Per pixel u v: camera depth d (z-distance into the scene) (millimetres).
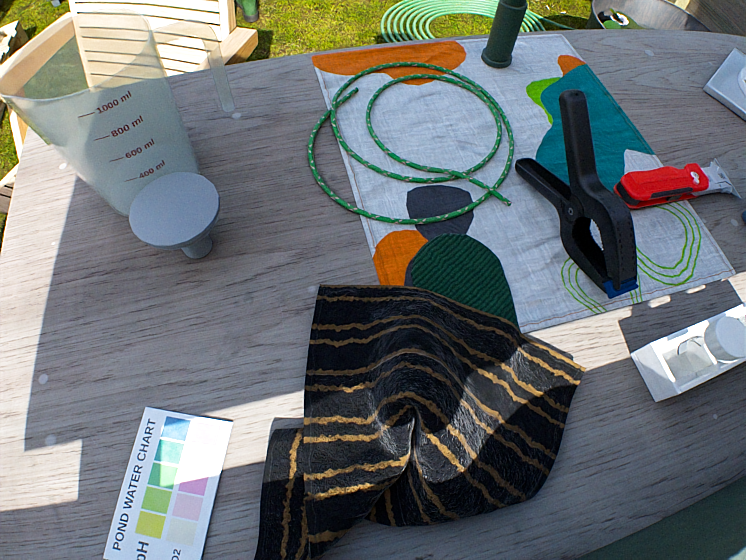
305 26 1950
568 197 384
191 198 319
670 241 396
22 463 280
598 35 555
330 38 1914
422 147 433
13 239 365
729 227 411
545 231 393
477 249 375
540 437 299
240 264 363
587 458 304
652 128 471
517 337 331
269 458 279
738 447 309
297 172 412
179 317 339
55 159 410
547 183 406
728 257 393
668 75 525
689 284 375
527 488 281
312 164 410
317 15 2001
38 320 331
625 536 279
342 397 307
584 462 302
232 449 296
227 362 325
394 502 274
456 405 273
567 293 365
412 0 2090
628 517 285
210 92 460
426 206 399
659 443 310
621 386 330
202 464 288
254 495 284
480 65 501
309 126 441
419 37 1922
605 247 332
